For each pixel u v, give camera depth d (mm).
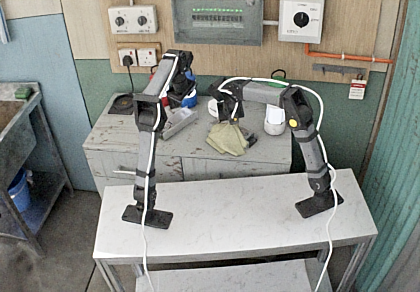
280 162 1530
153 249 1256
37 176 2416
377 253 1661
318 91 1815
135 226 1334
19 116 1830
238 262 2121
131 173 1632
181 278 1776
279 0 1529
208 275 1787
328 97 1828
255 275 1778
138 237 1296
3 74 1998
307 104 1218
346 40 1599
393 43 1583
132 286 2003
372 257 1708
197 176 1648
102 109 2074
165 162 1620
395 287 1326
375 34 1553
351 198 1401
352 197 1404
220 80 1388
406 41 1436
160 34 1711
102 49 1820
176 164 1618
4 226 2069
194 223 1341
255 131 1670
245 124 1711
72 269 2078
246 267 1816
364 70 1675
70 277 2034
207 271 1805
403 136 1473
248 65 1758
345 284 1507
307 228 1304
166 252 1246
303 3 1431
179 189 1471
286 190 1449
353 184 1456
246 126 1699
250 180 1497
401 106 1488
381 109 1761
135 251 1250
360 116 1871
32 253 2153
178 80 1386
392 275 1394
